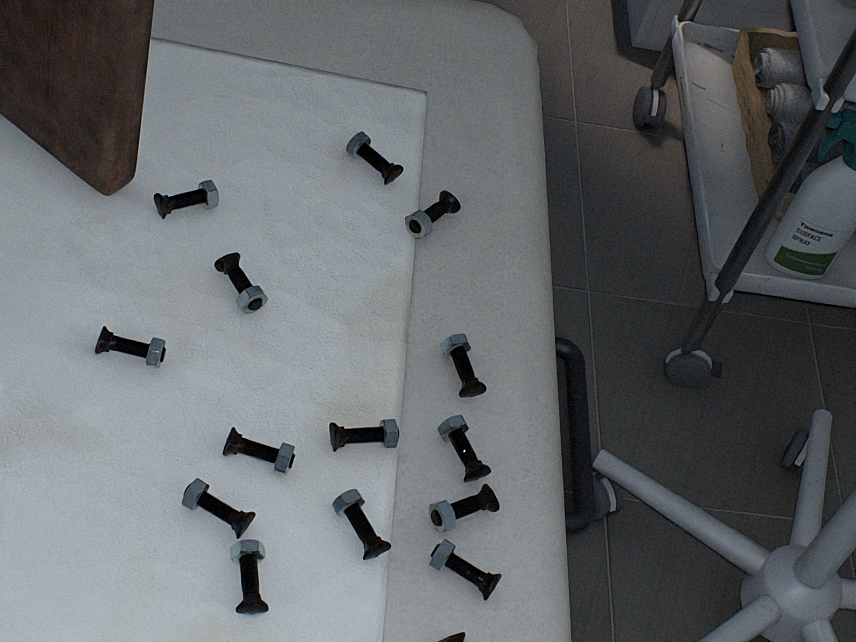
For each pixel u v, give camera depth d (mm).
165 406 903
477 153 1082
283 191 1022
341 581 858
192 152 1027
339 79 1097
